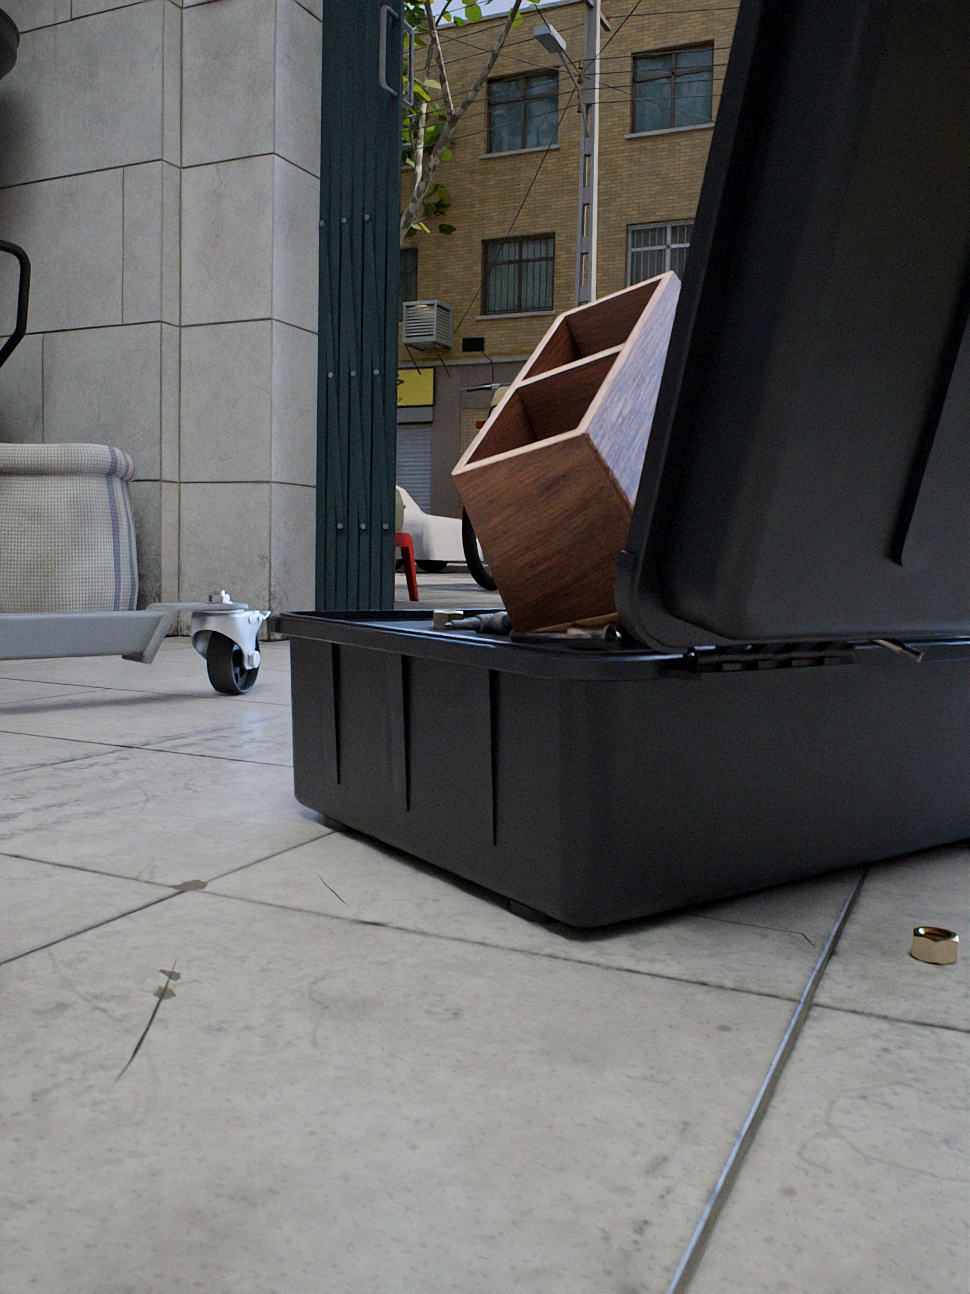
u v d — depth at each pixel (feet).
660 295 1.921
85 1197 0.912
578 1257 0.851
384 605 6.782
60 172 6.817
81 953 1.468
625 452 1.680
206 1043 1.210
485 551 1.801
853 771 1.842
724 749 1.648
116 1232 0.866
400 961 1.472
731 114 1.186
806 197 1.161
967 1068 1.189
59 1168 0.954
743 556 1.266
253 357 6.497
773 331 1.203
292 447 6.685
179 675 4.737
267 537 6.541
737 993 1.386
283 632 2.160
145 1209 0.898
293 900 1.721
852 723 1.825
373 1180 0.951
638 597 1.345
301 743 2.216
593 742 1.508
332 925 1.608
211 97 6.501
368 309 6.690
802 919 1.682
